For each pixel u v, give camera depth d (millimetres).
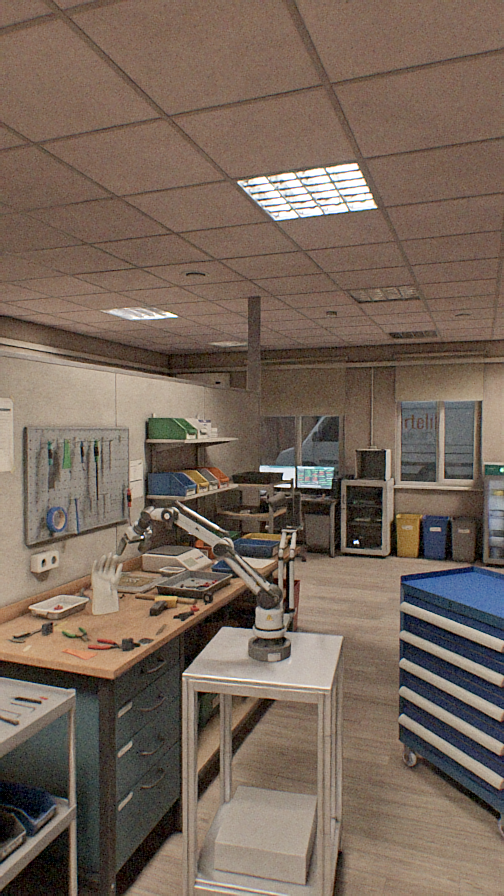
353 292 5123
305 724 3475
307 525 8250
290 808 2304
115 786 2083
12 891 1997
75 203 3081
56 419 2779
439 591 2880
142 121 2260
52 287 4950
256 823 2217
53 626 2420
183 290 5049
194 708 2050
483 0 1617
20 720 1748
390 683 4034
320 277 4603
